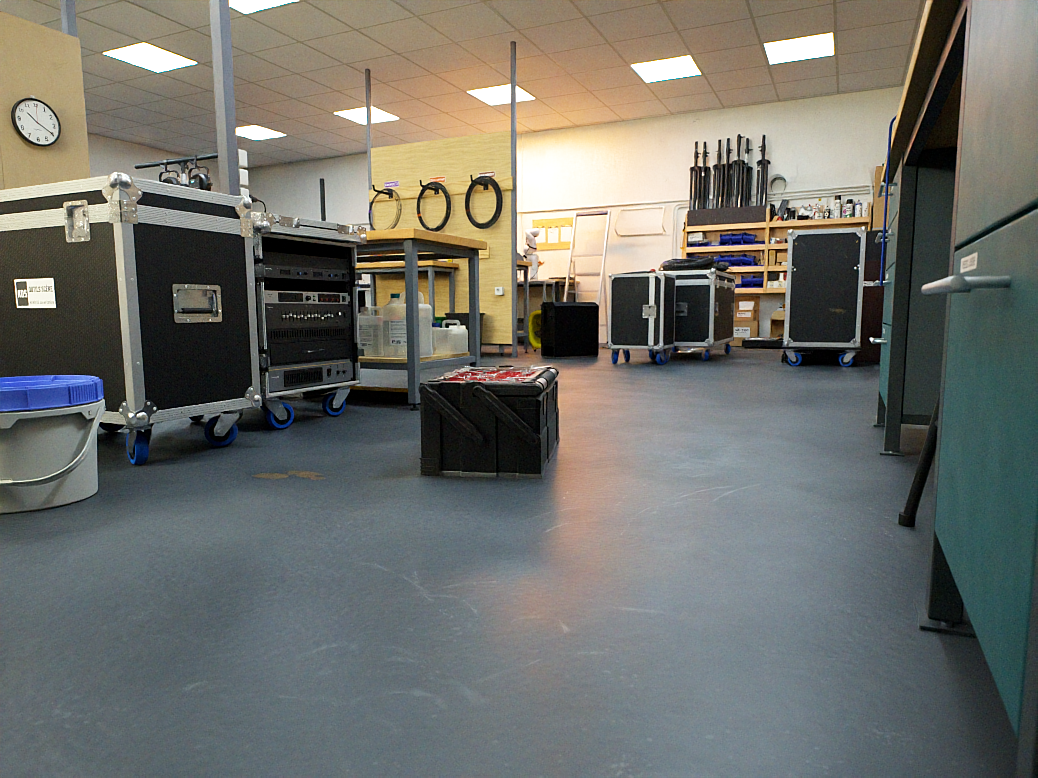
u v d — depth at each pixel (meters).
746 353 6.650
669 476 1.762
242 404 2.124
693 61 6.479
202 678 0.802
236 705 0.747
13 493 1.458
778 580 1.083
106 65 6.513
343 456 2.024
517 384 1.730
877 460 1.936
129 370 1.793
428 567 1.146
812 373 4.556
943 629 0.904
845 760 0.651
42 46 4.291
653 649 0.865
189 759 0.657
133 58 6.336
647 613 0.968
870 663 0.829
